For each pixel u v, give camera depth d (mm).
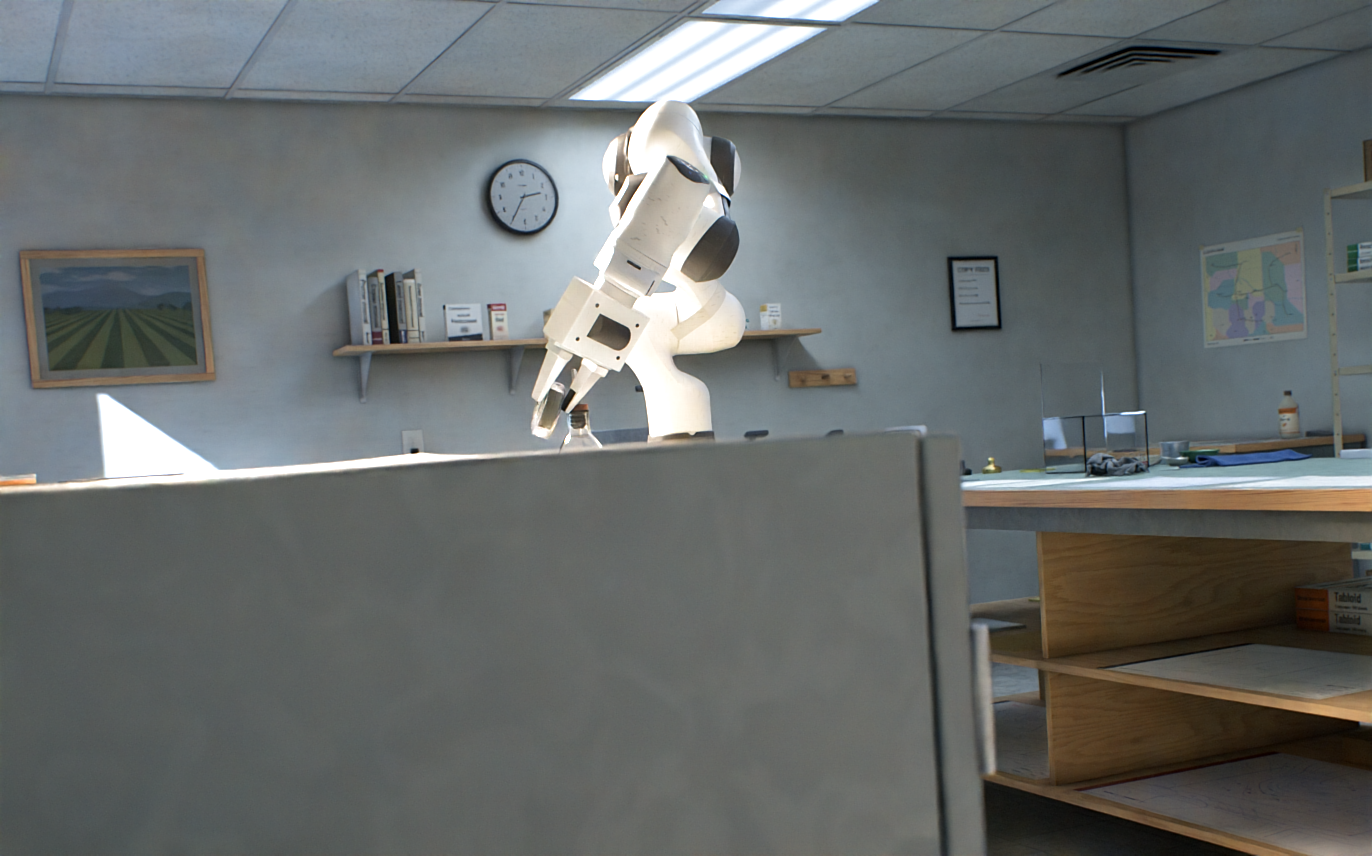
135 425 5686
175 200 5724
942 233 7145
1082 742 3700
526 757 504
